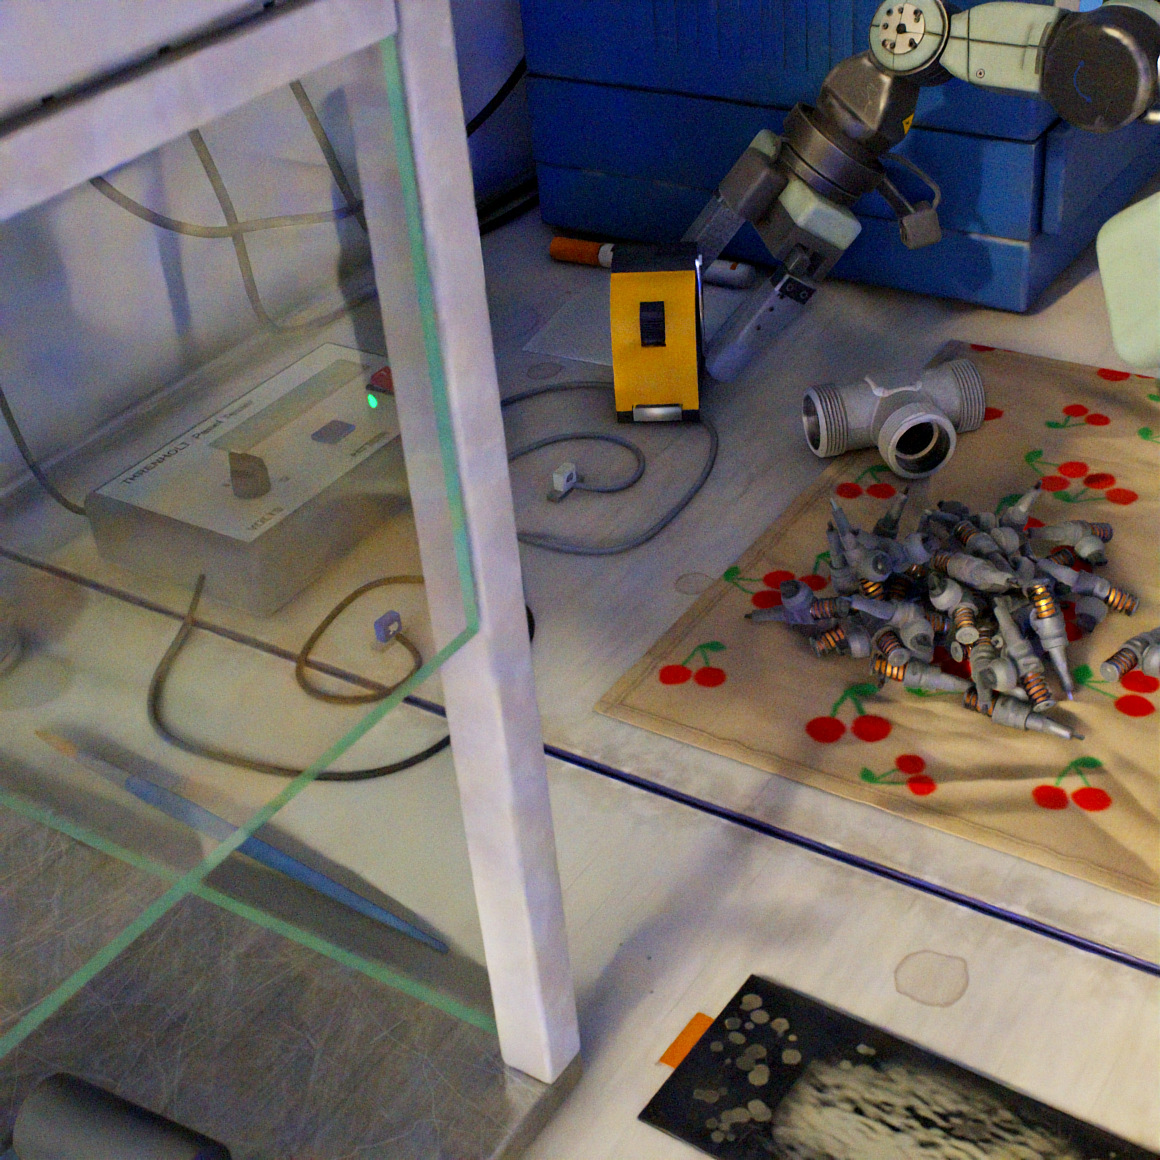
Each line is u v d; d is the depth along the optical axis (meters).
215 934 0.622
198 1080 0.568
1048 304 1.007
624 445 0.909
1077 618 0.747
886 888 0.632
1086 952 0.599
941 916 0.618
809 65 0.979
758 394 0.945
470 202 0.405
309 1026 0.583
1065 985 0.588
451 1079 0.560
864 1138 0.541
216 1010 0.592
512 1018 0.546
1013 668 0.687
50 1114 0.527
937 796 0.668
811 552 0.812
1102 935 0.605
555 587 0.808
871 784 0.676
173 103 0.321
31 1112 0.529
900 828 0.657
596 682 0.746
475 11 1.148
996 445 0.878
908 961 0.602
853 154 0.876
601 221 1.116
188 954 0.615
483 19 1.157
